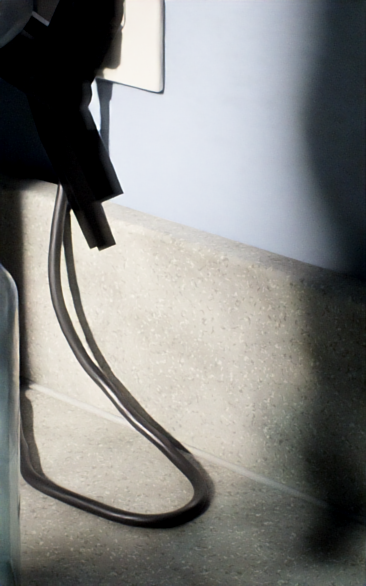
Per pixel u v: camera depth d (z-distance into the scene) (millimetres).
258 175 669
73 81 396
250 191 675
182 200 701
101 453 707
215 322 674
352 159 636
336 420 650
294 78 641
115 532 650
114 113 709
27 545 641
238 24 649
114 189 418
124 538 646
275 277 645
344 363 637
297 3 627
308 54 632
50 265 707
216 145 678
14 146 757
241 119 665
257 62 650
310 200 656
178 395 703
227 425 691
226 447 695
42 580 620
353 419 644
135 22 677
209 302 673
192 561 632
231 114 667
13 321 757
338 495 663
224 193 684
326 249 660
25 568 627
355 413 643
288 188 662
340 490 662
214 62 664
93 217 412
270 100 652
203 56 666
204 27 661
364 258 649
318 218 657
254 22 644
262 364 666
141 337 706
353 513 660
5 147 761
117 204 709
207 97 672
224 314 670
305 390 655
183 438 711
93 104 715
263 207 673
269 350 660
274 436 675
